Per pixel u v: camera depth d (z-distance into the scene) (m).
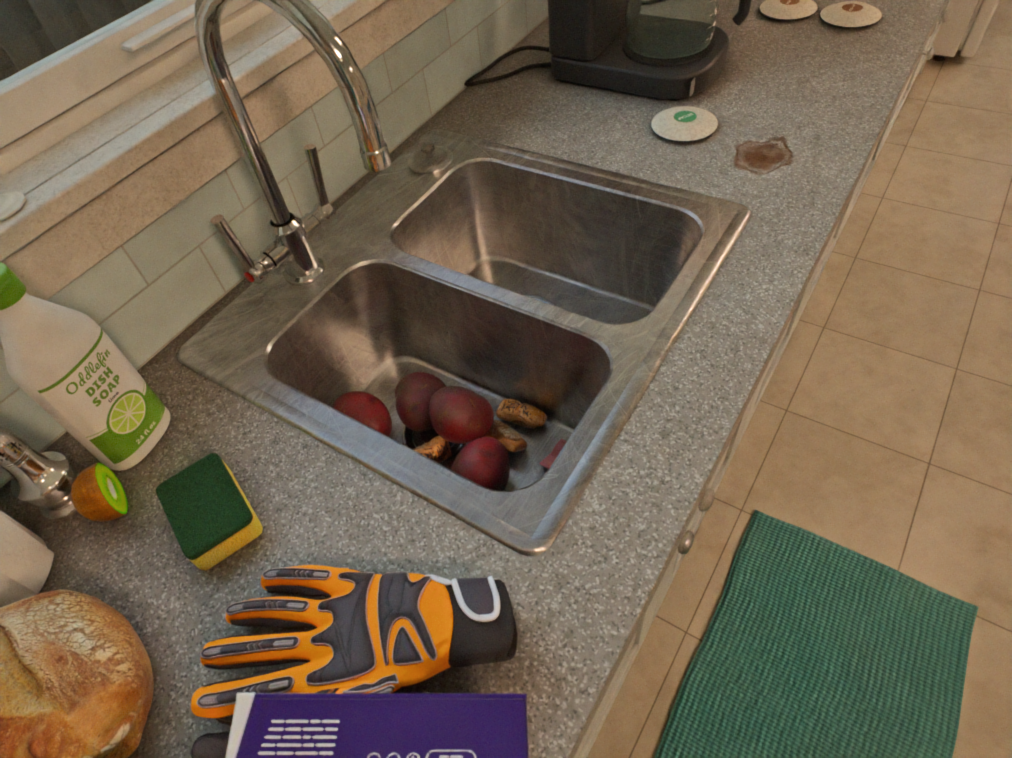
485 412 0.785
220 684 0.481
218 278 0.815
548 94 1.046
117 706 0.474
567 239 0.964
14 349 0.545
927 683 1.242
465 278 0.790
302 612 0.517
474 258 1.062
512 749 0.335
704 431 0.614
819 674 1.280
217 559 0.587
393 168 0.962
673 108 0.949
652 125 0.937
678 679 1.313
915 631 1.303
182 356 0.765
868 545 1.433
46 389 0.567
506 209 0.995
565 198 0.916
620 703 1.300
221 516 0.586
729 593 1.396
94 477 0.604
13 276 0.526
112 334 0.723
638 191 0.854
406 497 0.611
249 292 0.823
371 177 0.960
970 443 1.554
